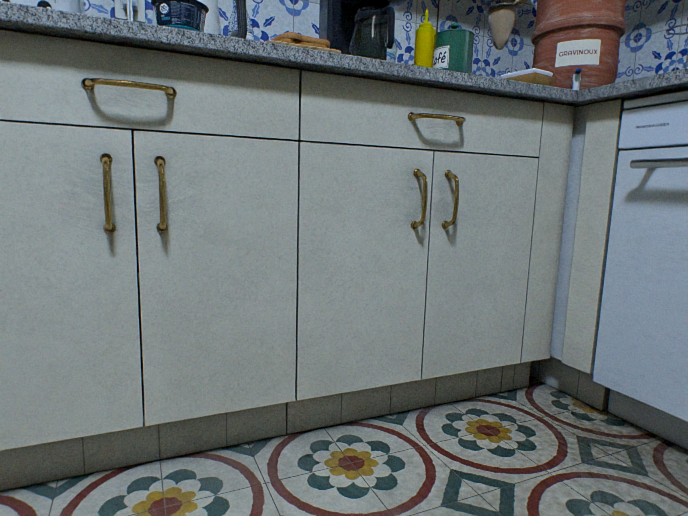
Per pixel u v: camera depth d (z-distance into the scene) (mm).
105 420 932
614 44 1382
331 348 1116
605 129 1237
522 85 1179
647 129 1132
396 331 1184
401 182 1125
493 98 1198
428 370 1245
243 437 1133
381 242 1128
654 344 1140
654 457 1123
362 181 1082
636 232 1171
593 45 1363
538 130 1275
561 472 1053
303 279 1059
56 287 862
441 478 1019
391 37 1154
